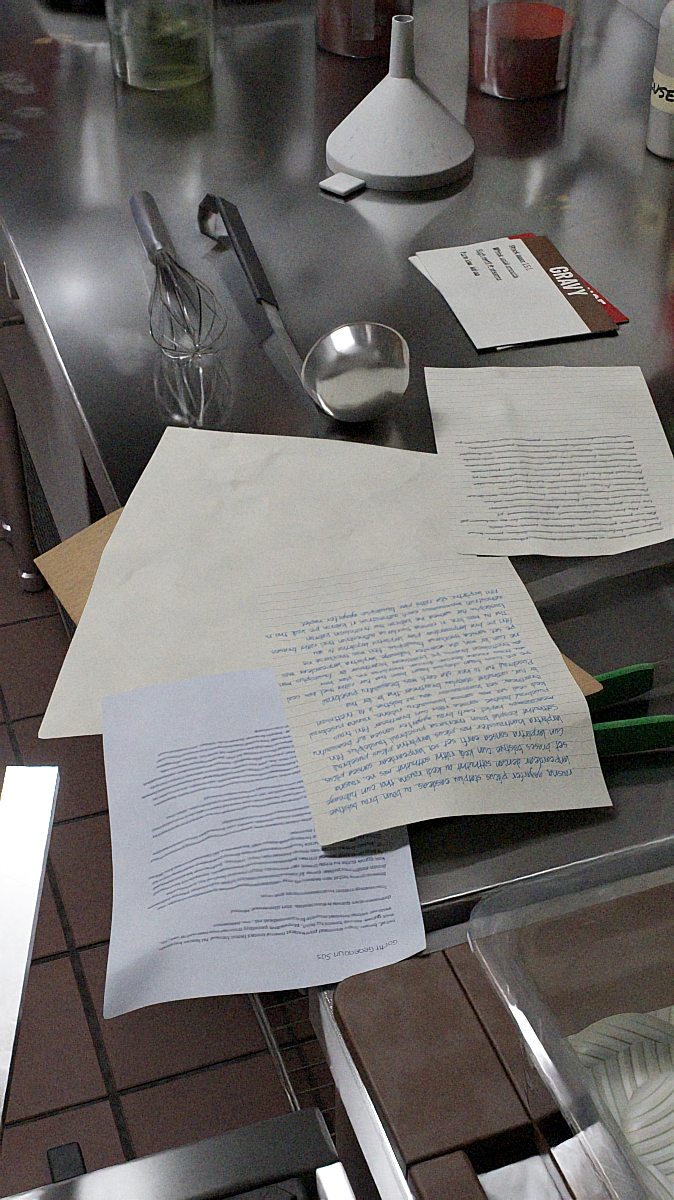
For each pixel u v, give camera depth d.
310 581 0.964
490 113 1.491
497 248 1.286
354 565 0.976
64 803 2.087
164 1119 1.736
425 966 0.740
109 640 0.940
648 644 0.929
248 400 1.126
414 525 1.010
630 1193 0.615
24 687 2.255
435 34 1.639
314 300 1.231
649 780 0.847
